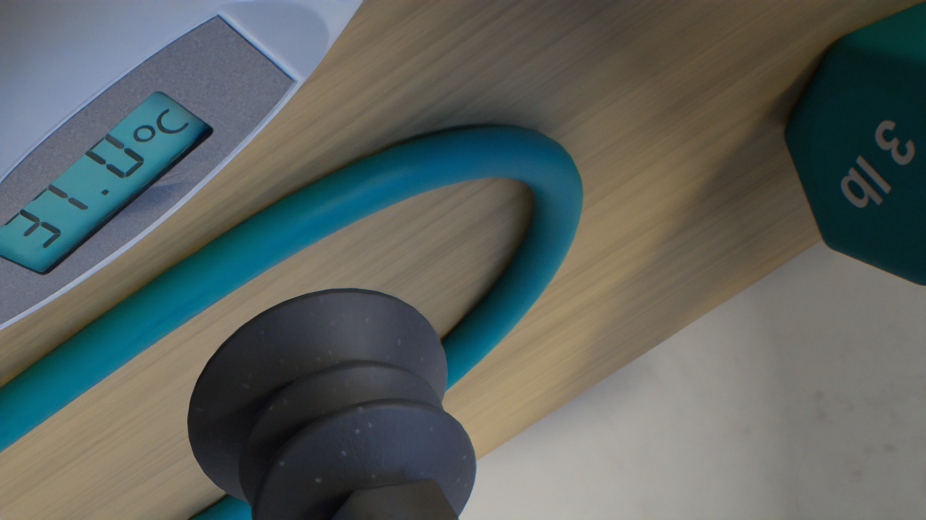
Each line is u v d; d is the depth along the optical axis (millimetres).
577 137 311
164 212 203
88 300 272
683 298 426
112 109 178
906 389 440
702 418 458
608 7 274
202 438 127
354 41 245
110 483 343
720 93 327
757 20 307
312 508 116
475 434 438
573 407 473
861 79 325
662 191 356
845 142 337
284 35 179
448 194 305
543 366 417
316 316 121
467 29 258
